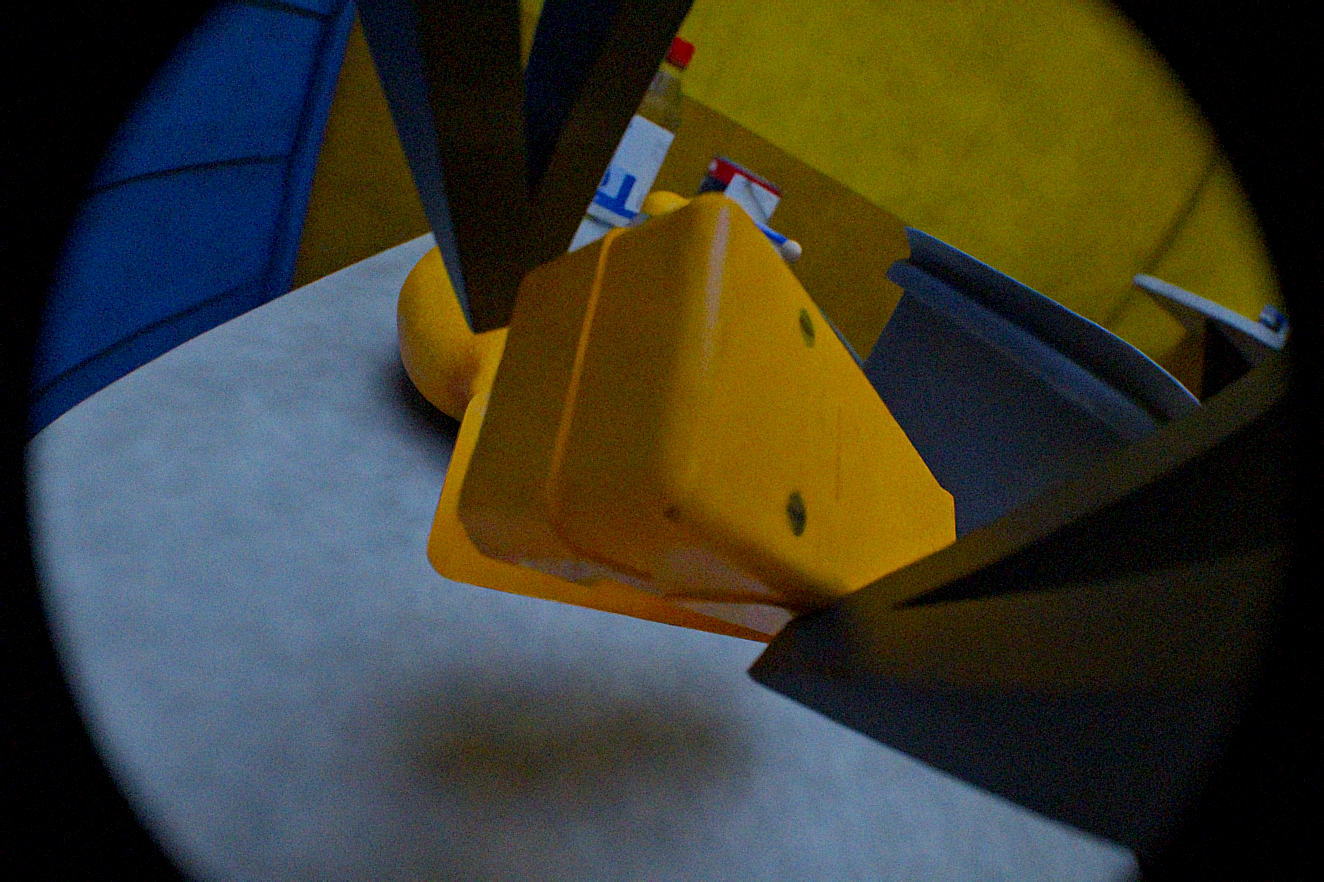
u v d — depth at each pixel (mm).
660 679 158
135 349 937
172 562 115
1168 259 1257
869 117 1161
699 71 1119
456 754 114
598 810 118
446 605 144
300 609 123
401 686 121
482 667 135
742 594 61
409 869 92
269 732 99
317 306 234
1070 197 1232
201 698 97
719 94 1142
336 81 1102
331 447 171
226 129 902
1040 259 1310
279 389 180
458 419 196
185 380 161
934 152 1194
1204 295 1131
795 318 60
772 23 1071
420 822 100
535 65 55
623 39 52
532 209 61
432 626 137
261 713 101
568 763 125
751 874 121
